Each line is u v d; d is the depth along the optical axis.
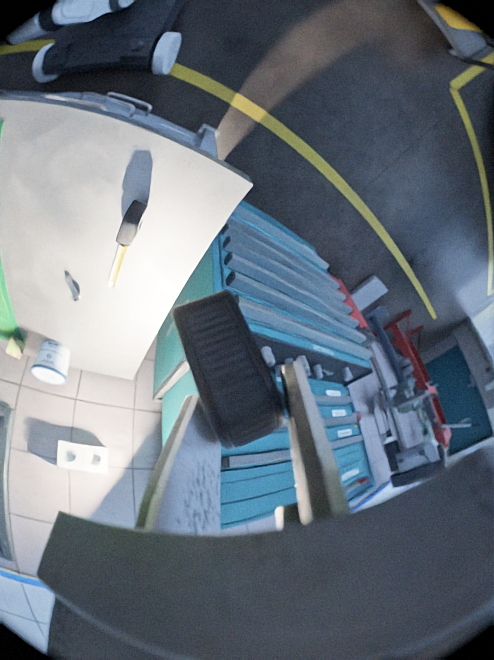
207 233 0.311
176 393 0.580
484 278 1.834
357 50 0.367
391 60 0.362
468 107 0.408
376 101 0.593
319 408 0.664
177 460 0.057
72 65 0.216
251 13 0.246
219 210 0.283
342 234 1.321
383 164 0.899
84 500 0.407
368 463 1.217
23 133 0.105
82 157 0.173
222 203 0.274
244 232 0.681
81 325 0.430
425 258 1.538
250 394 0.060
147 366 0.778
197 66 0.467
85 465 0.445
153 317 0.451
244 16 0.260
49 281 0.312
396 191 1.040
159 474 0.052
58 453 0.412
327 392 0.736
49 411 0.478
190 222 0.291
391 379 2.414
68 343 0.476
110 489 0.474
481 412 2.280
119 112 0.300
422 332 2.795
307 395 0.062
